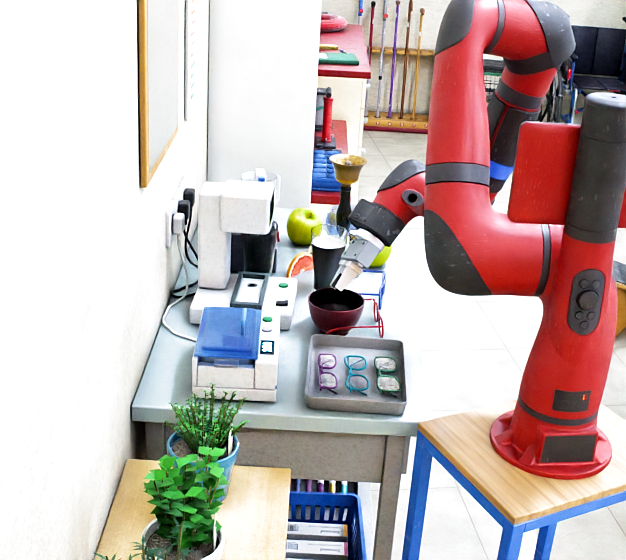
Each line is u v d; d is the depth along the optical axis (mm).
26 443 1051
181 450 1558
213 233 1999
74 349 1256
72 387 1255
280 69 2583
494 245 1481
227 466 1528
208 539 1320
